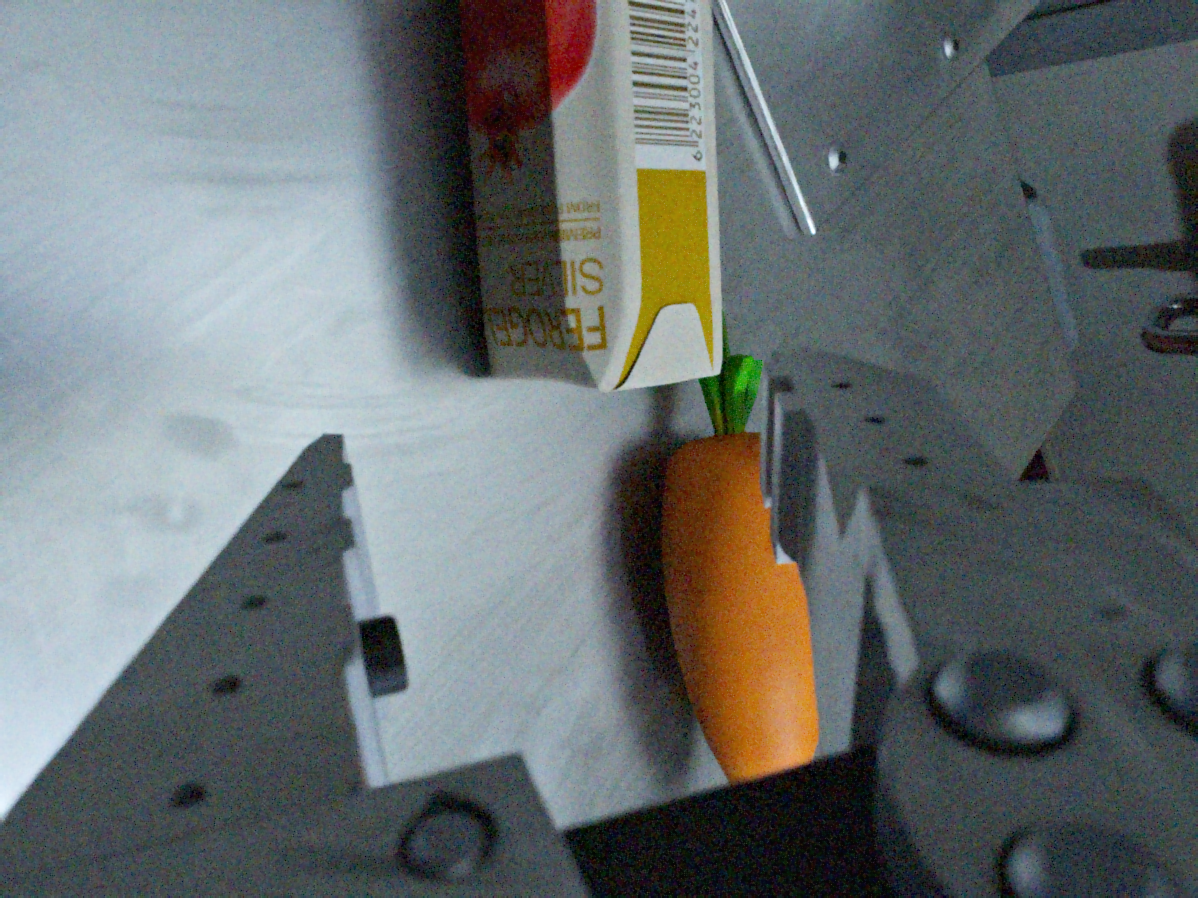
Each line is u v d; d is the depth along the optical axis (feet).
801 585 0.780
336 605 0.238
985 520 0.189
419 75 0.673
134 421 0.578
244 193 0.605
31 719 0.558
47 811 0.180
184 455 0.598
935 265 1.098
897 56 0.989
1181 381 5.451
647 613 0.863
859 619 0.207
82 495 0.563
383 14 0.652
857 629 0.209
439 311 0.701
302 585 0.247
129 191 0.564
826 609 0.270
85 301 0.555
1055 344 1.297
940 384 1.128
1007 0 1.110
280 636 0.227
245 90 0.600
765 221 0.911
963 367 1.156
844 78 0.939
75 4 0.537
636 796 0.876
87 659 0.574
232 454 0.616
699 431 0.882
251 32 0.599
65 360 0.551
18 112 0.525
